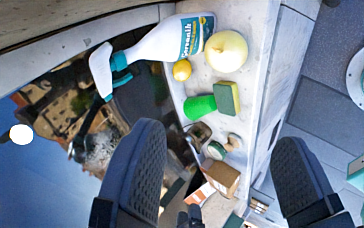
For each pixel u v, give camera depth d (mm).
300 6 362
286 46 472
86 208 639
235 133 479
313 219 65
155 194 52
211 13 197
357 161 387
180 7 202
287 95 968
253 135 478
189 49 218
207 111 377
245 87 326
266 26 205
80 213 536
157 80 1002
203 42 235
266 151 1263
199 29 195
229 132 491
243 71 295
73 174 373
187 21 160
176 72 297
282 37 395
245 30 220
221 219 979
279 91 713
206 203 1031
